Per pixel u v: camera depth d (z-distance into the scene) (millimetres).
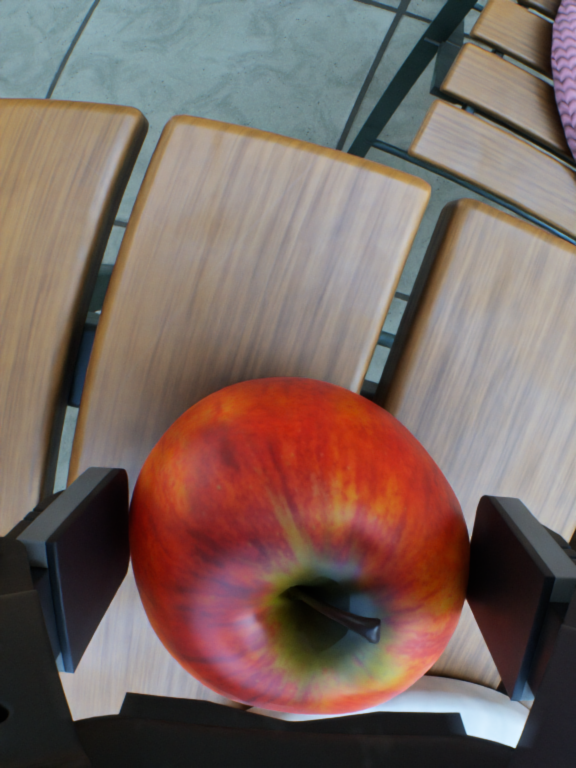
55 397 129
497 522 106
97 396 130
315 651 102
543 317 142
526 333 143
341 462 94
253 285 127
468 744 50
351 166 118
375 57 653
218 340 130
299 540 92
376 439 100
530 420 154
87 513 87
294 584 100
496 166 358
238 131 110
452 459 154
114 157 106
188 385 133
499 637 100
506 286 137
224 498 90
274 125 678
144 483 99
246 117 665
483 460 156
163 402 134
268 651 102
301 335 134
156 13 547
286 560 93
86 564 88
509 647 95
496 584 104
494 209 129
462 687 180
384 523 95
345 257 128
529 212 379
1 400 124
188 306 126
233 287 126
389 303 136
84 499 89
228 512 89
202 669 103
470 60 317
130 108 101
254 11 580
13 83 542
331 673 102
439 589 102
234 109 655
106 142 103
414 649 103
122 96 606
